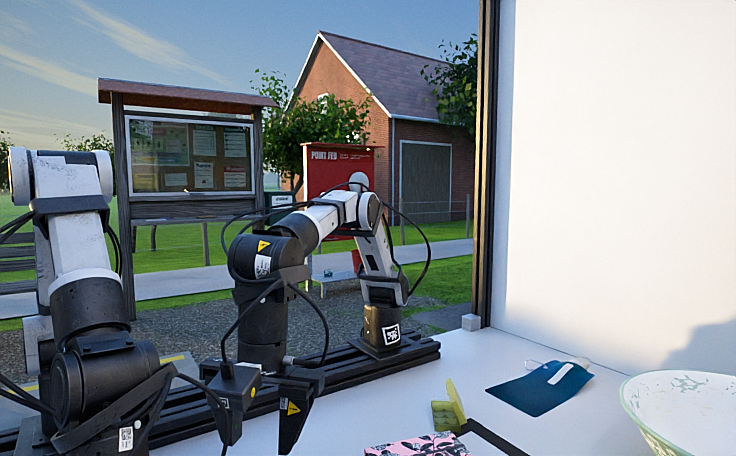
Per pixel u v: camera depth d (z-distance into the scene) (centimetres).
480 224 116.6
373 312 92.6
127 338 36.5
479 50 112.1
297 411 48.0
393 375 89.6
